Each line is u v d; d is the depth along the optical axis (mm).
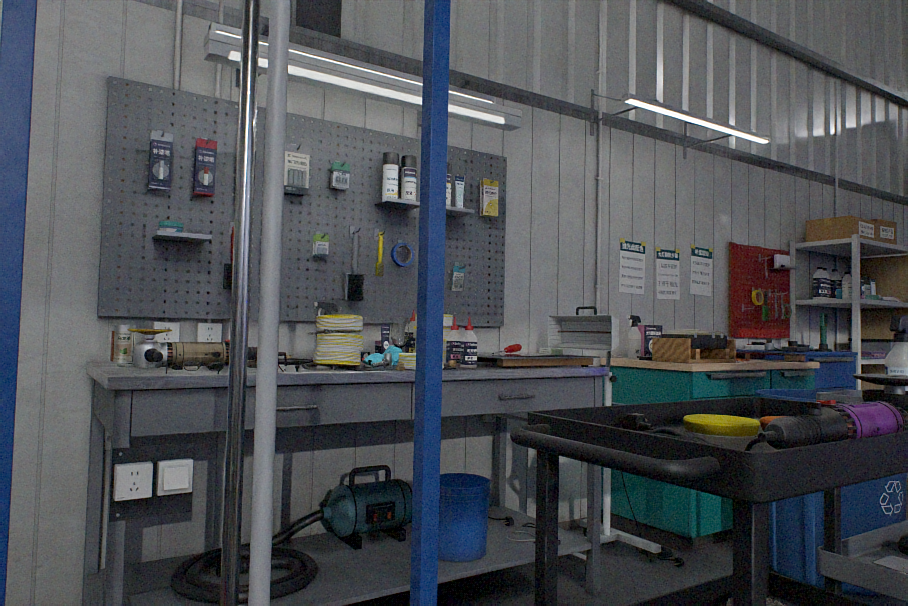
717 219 4239
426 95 979
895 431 1033
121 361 2191
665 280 3938
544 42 3569
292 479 2650
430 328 953
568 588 2658
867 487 2650
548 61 3581
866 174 5509
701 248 4136
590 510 2618
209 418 1816
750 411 1435
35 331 2184
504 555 2448
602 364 3581
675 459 836
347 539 2527
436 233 963
